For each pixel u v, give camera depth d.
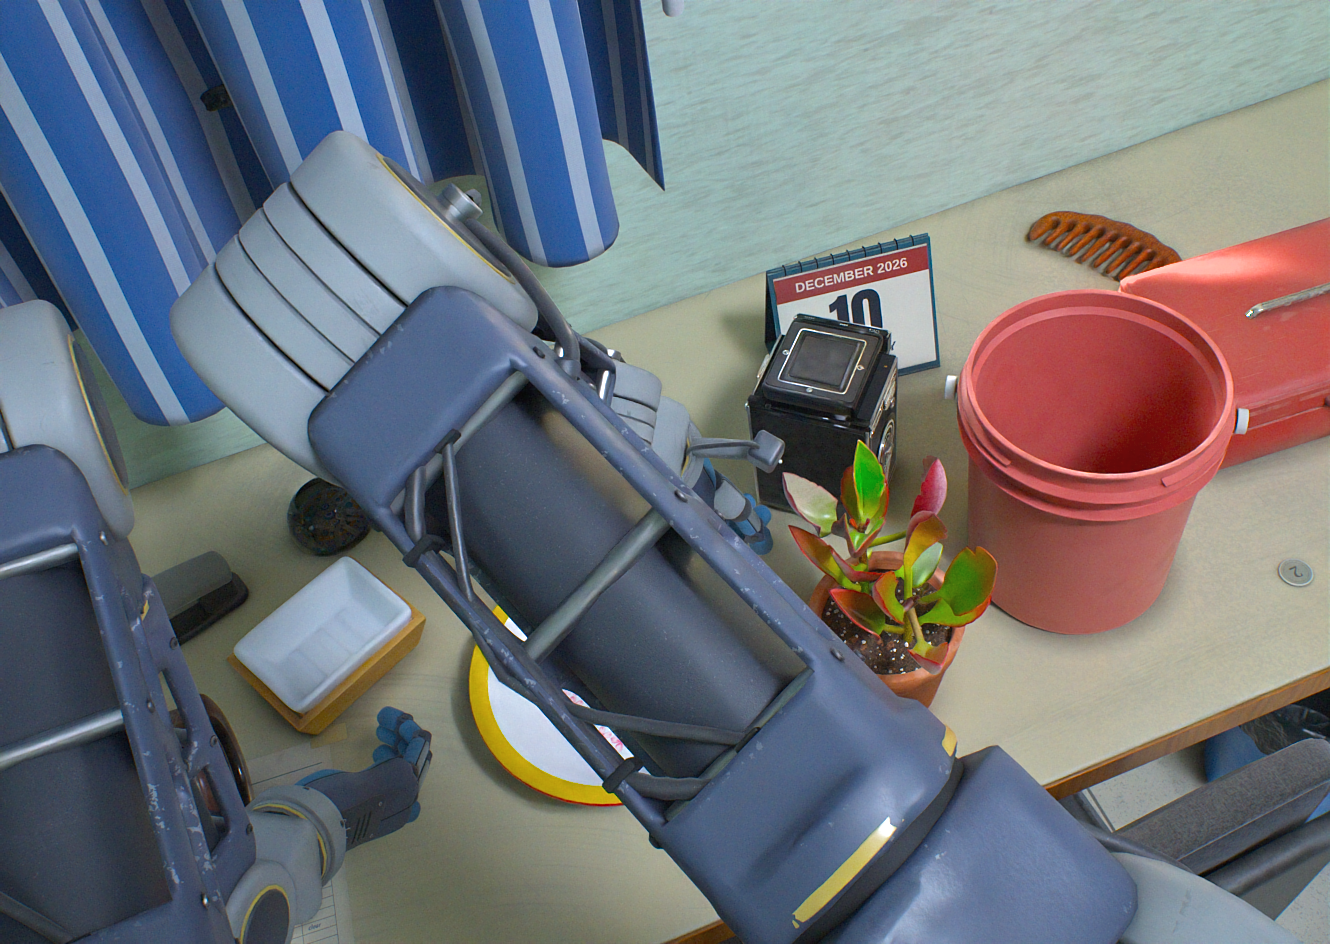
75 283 0.840
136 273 0.837
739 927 0.382
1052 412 1.022
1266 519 1.037
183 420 0.924
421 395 0.429
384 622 1.039
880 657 0.905
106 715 0.429
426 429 0.426
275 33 0.791
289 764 0.998
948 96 1.217
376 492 0.428
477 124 0.930
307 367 0.436
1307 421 1.046
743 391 1.188
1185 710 0.943
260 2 0.776
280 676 1.010
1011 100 1.248
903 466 1.112
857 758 0.377
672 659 0.406
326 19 0.796
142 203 0.816
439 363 0.429
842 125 1.198
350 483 0.433
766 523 0.994
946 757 0.387
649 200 1.180
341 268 0.433
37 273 0.970
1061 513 0.865
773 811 0.381
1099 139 1.325
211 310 0.443
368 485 0.429
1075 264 1.242
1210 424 0.892
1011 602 0.990
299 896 0.745
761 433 0.802
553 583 0.420
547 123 0.895
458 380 0.426
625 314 1.266
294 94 0.822
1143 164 1.321
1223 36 1.286
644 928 0.887
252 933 0.688
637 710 0.411
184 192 0.967
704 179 1.186
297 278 0.435
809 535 0.911
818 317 1.035
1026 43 1.206
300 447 0.444
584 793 0.903
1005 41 1.196
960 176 1.293
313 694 0.977
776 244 1.271
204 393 0.916
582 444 0.442
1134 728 0.938
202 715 0.651
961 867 0.368
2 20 0.707
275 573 1.117
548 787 0.909
